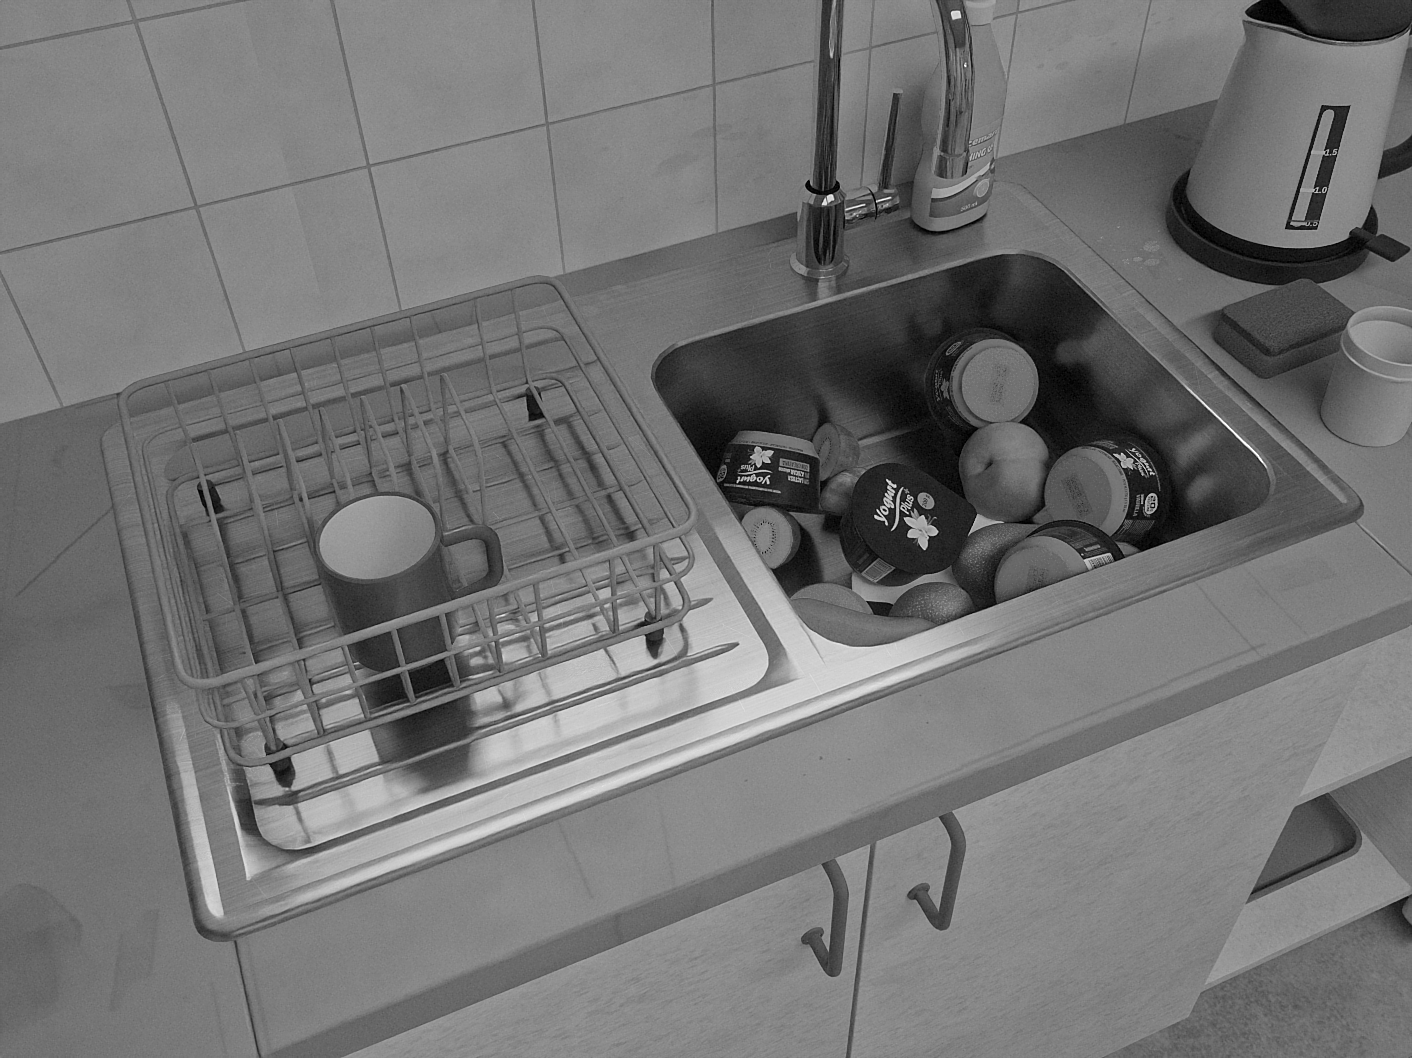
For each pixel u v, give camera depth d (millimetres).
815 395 1295
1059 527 1118
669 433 1114
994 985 1273
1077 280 1246
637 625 983
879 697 932
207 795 888
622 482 1048
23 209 1033
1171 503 1200
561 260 1257
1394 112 1431
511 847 860
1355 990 1737
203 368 1011
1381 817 1693
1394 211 1310
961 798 909
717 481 1229
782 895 986
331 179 1116
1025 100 1352
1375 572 1001
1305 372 1153
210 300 1143
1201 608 981
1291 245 1217
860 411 1331
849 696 929
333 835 873
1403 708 1422
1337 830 1728
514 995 926
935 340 1313
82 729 928
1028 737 909
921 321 1291
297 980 803
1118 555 1099
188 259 1112
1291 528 1027
